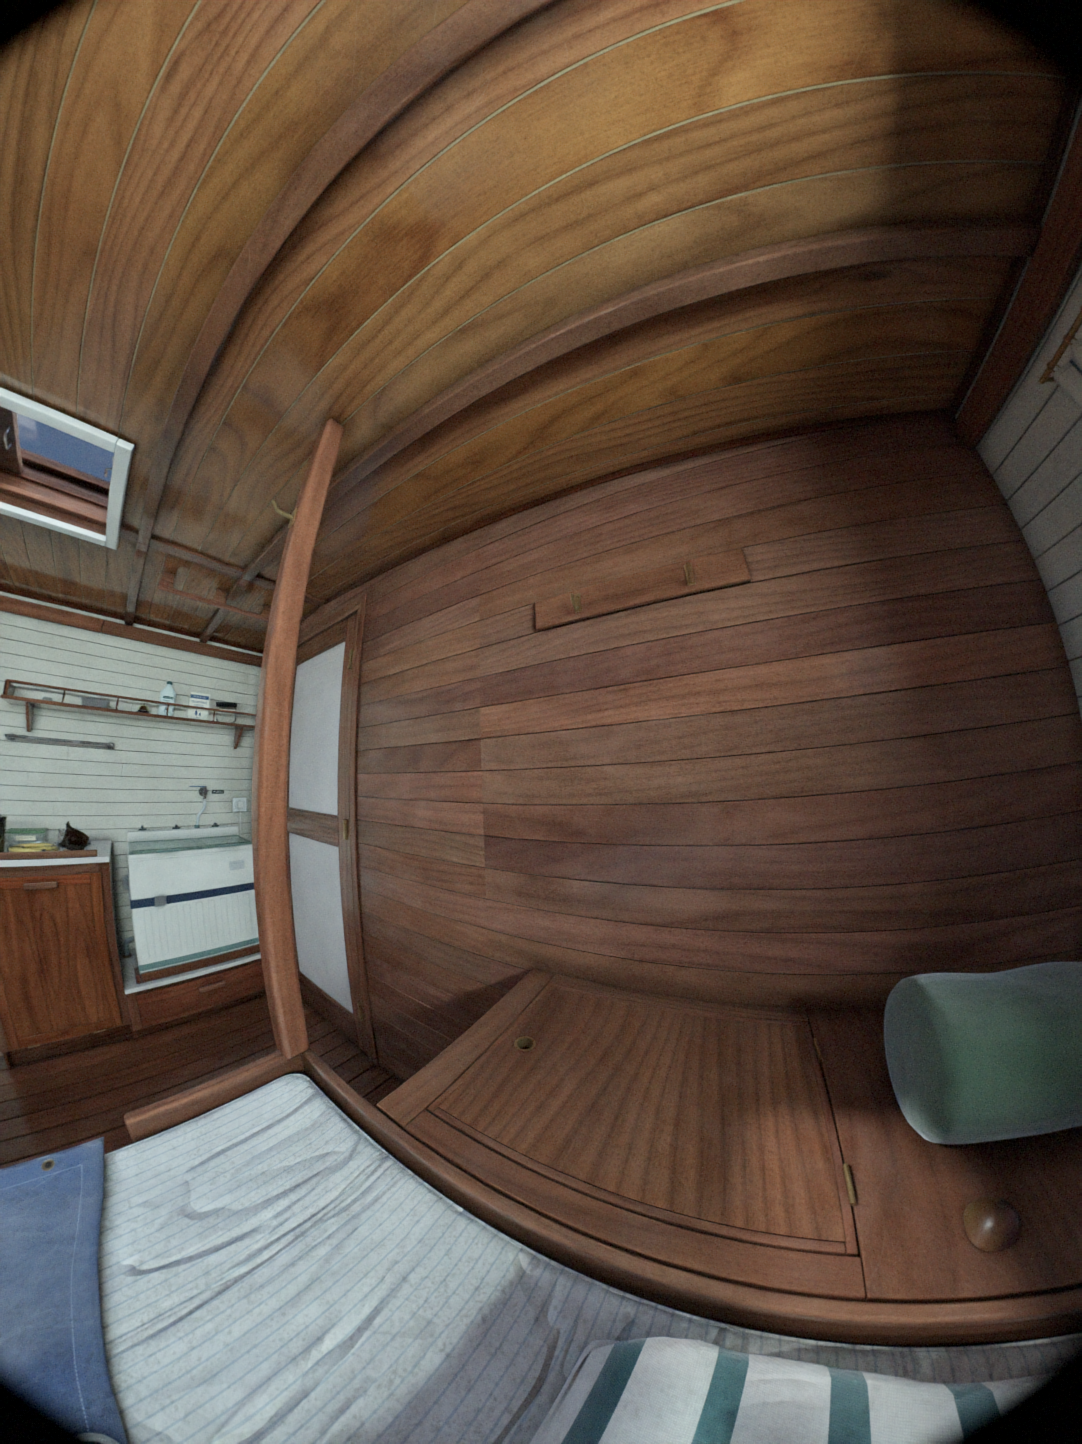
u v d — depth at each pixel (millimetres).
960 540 384
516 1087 382
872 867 438
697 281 307
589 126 137
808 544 552
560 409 621
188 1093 260
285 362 451
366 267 314
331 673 1436
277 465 715
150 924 990
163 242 171
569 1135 293
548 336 434
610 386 555
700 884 595
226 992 1145
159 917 1030
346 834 1187
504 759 871
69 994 611
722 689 624
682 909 604
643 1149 259
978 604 368
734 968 530
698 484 684
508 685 894
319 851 1336
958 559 388
